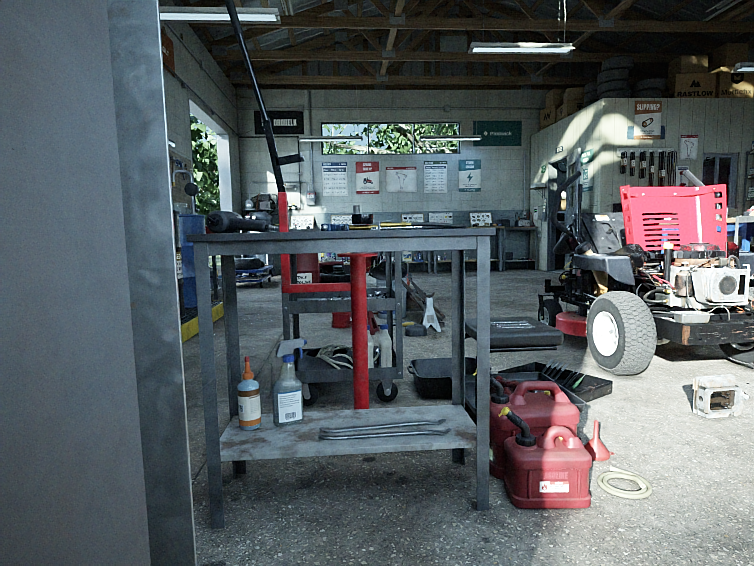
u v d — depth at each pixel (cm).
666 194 279.6
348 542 120.1
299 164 936.1
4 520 19.0
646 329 234.5
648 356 236.3
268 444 131.6
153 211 39.2
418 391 234.0
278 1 715.7
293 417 144.0
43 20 22.5
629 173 718.9
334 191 951.7
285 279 176.9
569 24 676.5
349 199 956.3
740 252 267.2
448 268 987.2
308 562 113.1
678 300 249.6
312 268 526.2
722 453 163.1
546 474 131.9
